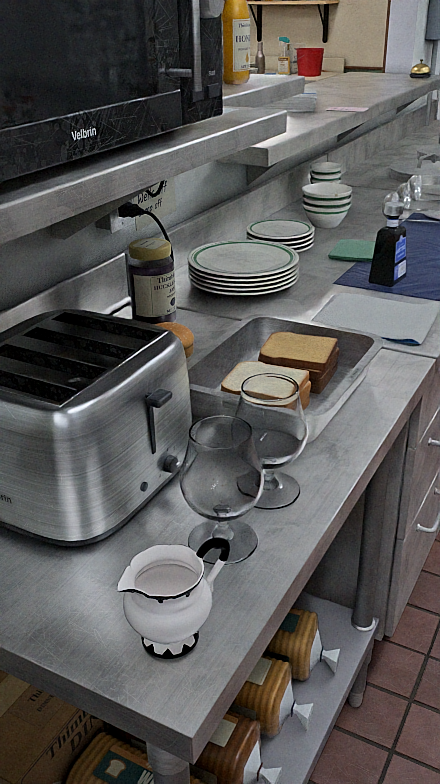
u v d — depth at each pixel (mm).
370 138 2910
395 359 1369
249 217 2112
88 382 897
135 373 922
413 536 1707
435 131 3452
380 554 1639
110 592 853
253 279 1603
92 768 1230
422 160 2584
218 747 1263
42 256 1420
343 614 1678
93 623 812
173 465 1008
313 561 924
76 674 752
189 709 713
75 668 758
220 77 1040
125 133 877
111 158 886
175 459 1009
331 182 2351
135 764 1233
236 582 864
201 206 1912
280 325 1383
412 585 1860
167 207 1768
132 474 940
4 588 862
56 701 1247
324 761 1645
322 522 958
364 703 1776
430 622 1997
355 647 1594
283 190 2279
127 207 1514
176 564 790
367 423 1171
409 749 1668
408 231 2067
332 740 1691
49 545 927
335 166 2402
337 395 1119
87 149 822
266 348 1283
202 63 992
